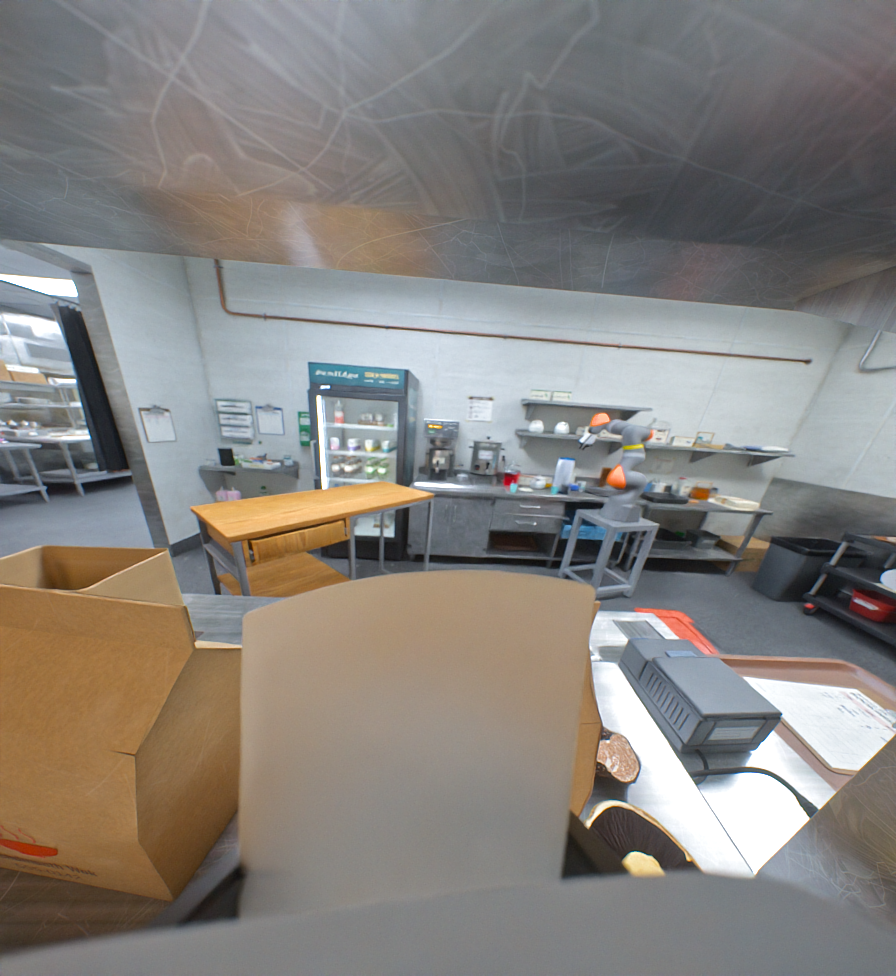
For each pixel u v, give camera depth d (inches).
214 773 10.15
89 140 2.94
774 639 74.19
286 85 2.31
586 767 9.18
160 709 7.81
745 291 12.61
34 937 8.35
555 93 2.24
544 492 95.38
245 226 10.48
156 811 8.07
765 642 72.84
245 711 3.14
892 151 2.50
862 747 23.94
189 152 2.99
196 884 2.12
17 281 134.70
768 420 107.61
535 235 9.88
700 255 10.34
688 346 98.13
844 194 2.96
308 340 95.32
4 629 8.82
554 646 3.33
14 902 8.89
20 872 9.46
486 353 97.72
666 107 2.28
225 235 11.12
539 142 2.64
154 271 79.24
